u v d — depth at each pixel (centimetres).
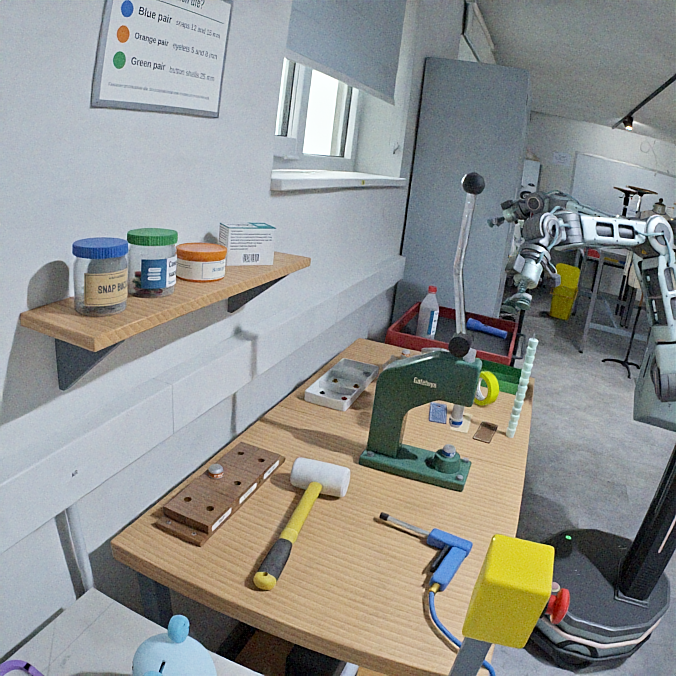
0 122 49.6
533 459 285.8
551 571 46.7
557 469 276.9
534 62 411.9
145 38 66.7
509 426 125.4
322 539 85.2
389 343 188.9
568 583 156.2
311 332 147.4
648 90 393.3
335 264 167.2
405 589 75.5
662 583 153.2
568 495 252.6
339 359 162.5
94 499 81.3
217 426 118.4
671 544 135.4
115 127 68.4
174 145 82.3
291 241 133.9
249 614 68.7
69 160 62.2
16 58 48.2
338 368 153.7
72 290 69.0
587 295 605.9
